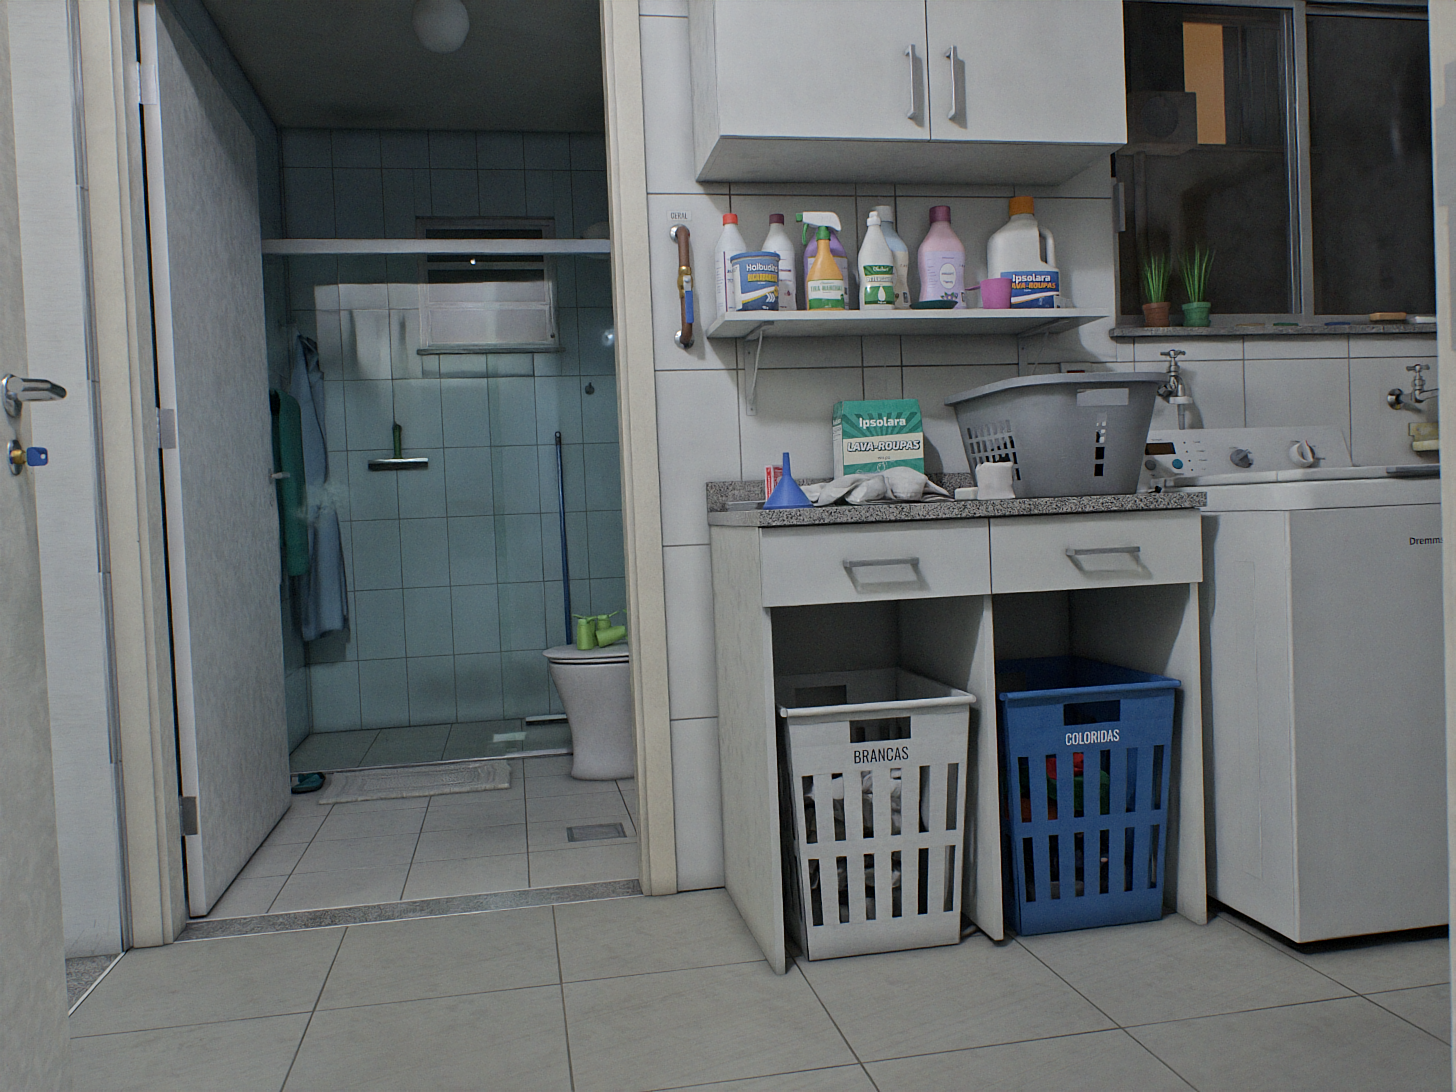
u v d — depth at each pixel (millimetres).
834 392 2704
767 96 2332
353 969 2281
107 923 2413
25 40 2343
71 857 2397
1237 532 2249
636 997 2092
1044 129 2443
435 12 3585
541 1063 1853
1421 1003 1928
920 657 2584
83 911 2404
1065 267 2802
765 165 2529
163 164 2563
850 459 2580
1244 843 2271
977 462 2543
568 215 5084
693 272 2636
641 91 2592
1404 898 2167
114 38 2401
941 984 2092
